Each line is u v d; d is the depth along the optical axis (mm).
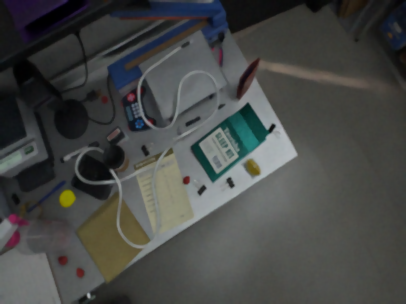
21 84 691
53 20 470
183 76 885
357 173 1799
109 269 818
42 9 442
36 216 859
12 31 468
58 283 820
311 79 1929
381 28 1806
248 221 1739
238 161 872
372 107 1889
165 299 1649
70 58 886
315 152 1826
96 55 913
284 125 1863
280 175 1796
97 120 921
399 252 1701
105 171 842
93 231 835
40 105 731
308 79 1929
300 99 1900
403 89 1915
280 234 1723
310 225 1734
